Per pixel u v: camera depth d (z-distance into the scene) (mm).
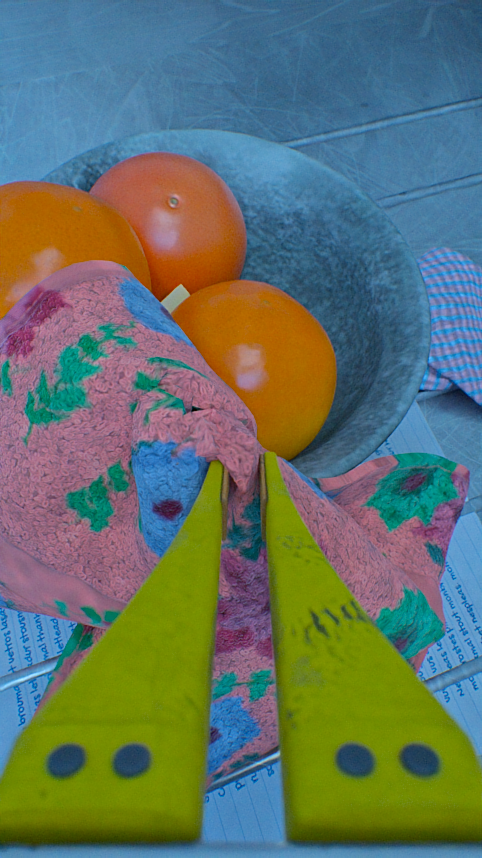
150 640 95
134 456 175
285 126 421
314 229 315
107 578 205
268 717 221
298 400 224
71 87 425
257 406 219
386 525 275
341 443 244
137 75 435
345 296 313
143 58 442
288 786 76
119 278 205
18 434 189
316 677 88
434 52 466
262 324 220
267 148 308
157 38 434
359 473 236
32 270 200
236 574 179
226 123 419
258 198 319
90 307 195
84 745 76
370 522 273
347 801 69
